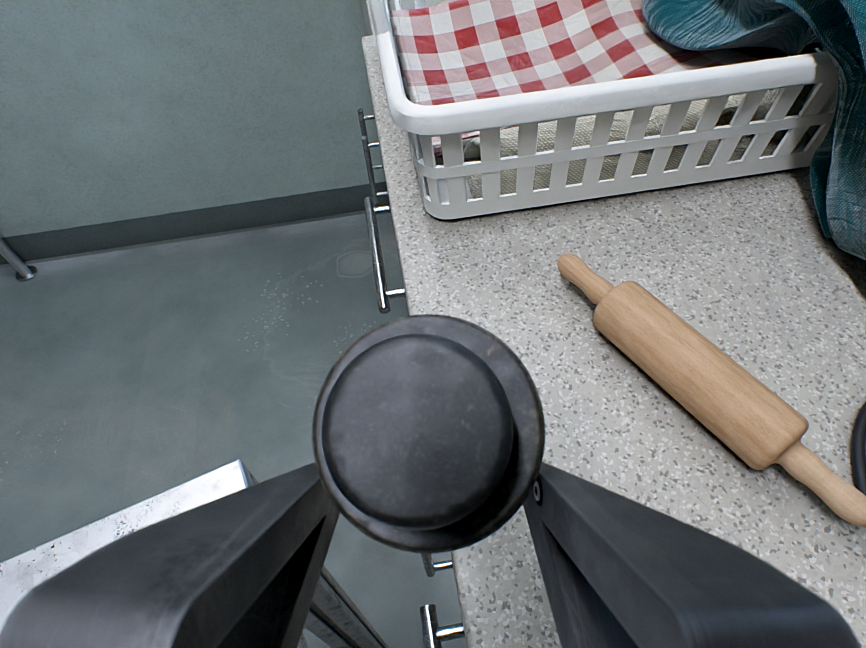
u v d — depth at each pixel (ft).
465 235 1.591
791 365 1.306
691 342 1.189
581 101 1.295
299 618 0.362
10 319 5.330
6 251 5.364
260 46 4.491
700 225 1.571
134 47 4.346
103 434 4.595
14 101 4.515
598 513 0.328
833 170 1.373
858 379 1.278
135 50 4.364
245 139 5.099
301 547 0.386
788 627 0.217
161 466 4.412
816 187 1.515
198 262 5.641
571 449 1.213
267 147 5.198
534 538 0.424
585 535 0.317
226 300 5.343
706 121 1.453
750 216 1.582
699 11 1.665
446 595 3.788
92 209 5.411
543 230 1.588
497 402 0.326
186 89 4.661
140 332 5.172
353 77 4.813
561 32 1.953
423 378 0.332
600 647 0.334
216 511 0.317
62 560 1.130
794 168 1.686
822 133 1.556
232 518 0.308
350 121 5.130
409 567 3.901
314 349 4.977
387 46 1.437
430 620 1.385
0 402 4.813
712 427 1.157
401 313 5.161
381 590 3.825
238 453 4.444
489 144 1.401
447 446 0.324
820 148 1.449
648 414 1.252
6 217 5.327
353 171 5.558
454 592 3.797
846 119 1.304
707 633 0.215
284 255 5.643
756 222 1.568
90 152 4.955
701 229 1.563
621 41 1.836
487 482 0.319
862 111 1.270
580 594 0.361
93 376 4.921
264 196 5.617
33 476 4.414
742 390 1.120
